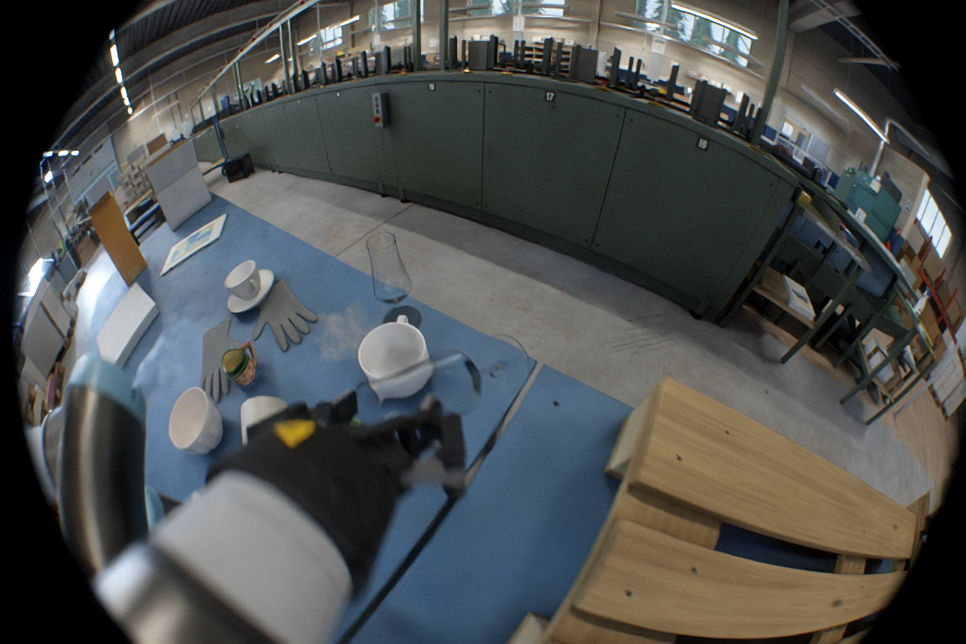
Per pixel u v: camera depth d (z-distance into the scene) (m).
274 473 0.067
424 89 1.238
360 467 0.099
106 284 0.637
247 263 0.557
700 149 0.841
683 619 0.148
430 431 0.184
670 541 0.209
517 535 0.333
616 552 0.208
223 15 2.331
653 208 1.132
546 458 0.406
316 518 0.067
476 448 0.413
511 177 1.409
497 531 0.336
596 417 0.449
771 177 0.716
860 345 0.894
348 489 0.085
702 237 1.077
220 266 0.669
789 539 0.178
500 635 0.238
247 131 2.356
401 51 3.022
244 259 0.686
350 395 0.220
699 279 1.211
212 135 3.051
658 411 0.304
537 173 1.321
